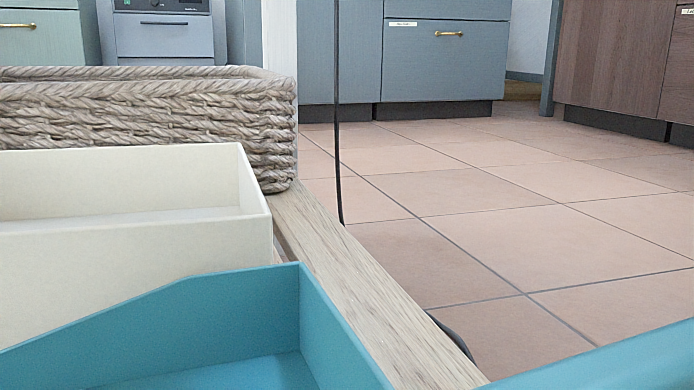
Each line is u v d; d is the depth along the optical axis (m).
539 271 0.789
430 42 2.094
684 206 1.112
